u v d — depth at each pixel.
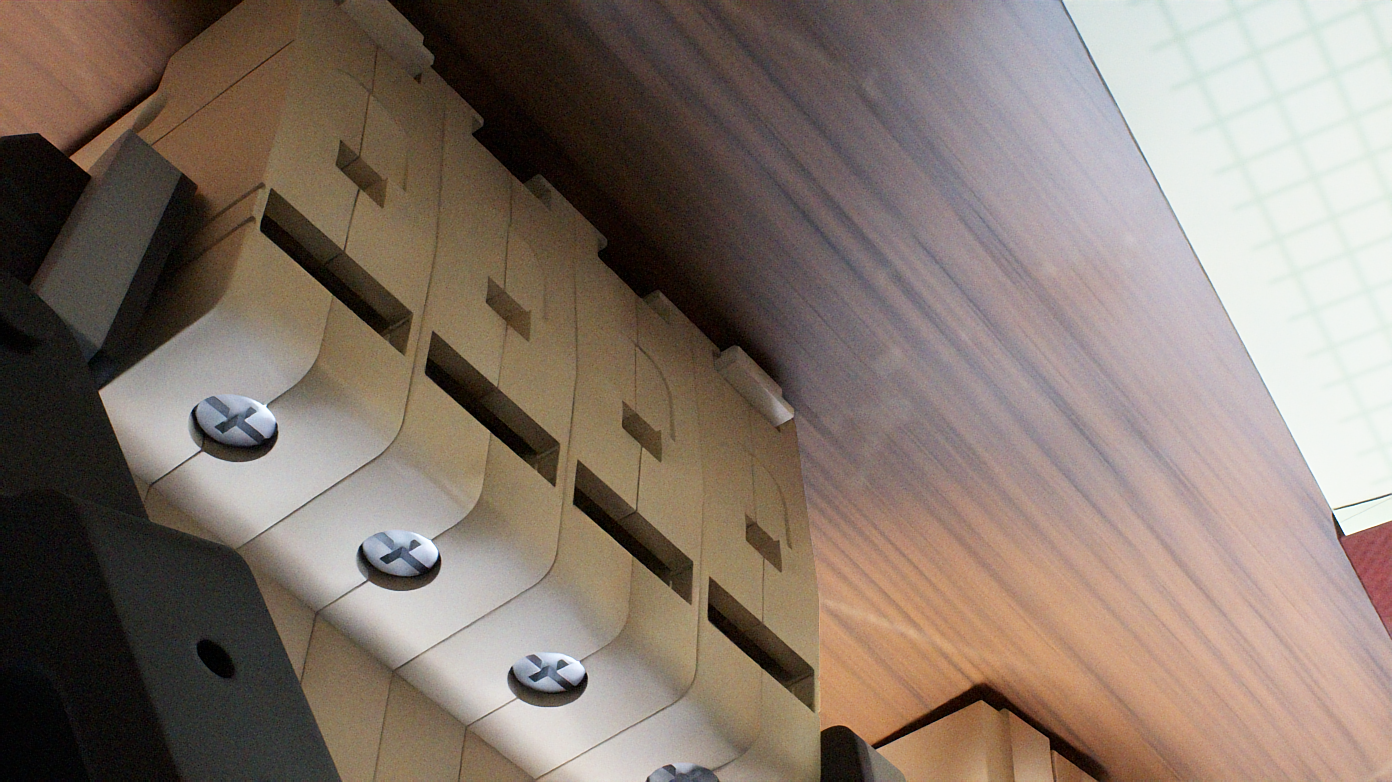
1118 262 0.213
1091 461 0.231
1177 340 0.220
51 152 0.165
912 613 0.248
